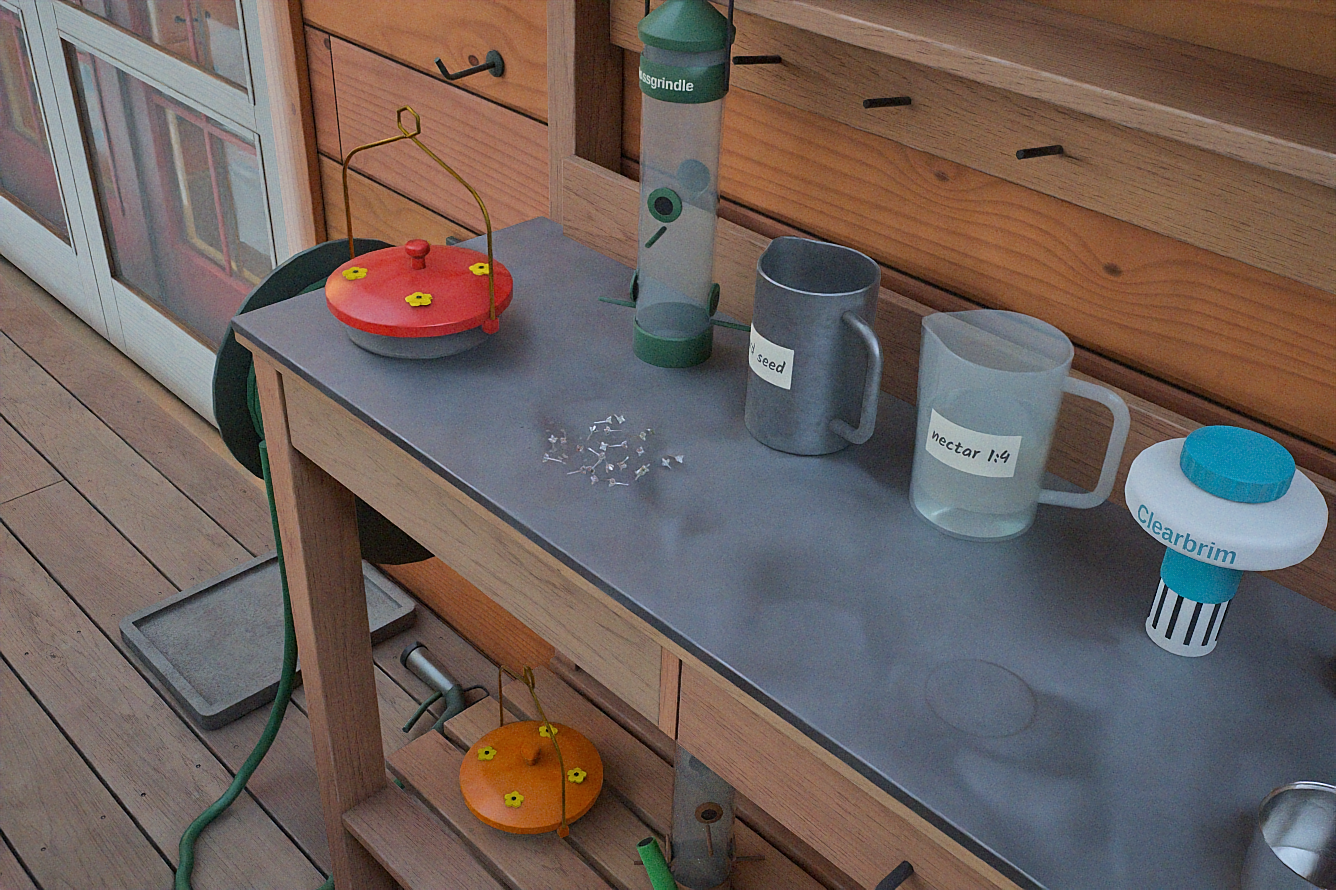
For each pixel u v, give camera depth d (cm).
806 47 119.6
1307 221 93.2
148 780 191.3
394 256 125.2
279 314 126.9
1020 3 103.8
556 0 134.5
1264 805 73.0
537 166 158.8
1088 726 84.4
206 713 198.1
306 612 142.7
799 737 85.1
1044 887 73.7
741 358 123.3
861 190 124.3
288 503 135.1
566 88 138.4
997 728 84.0
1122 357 110.7
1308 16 90.5
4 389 279.7
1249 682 88.6
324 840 183.5
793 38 120.3
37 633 216.5
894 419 115.2
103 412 273.7
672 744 171.5
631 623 94.6
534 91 154.0
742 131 132.6
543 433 111.0
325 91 187.9
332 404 116.9
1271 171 93.7
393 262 123.7
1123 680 88.2
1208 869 75.2
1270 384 102.2
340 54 181.5
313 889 176.6
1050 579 97.1
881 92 115.5
